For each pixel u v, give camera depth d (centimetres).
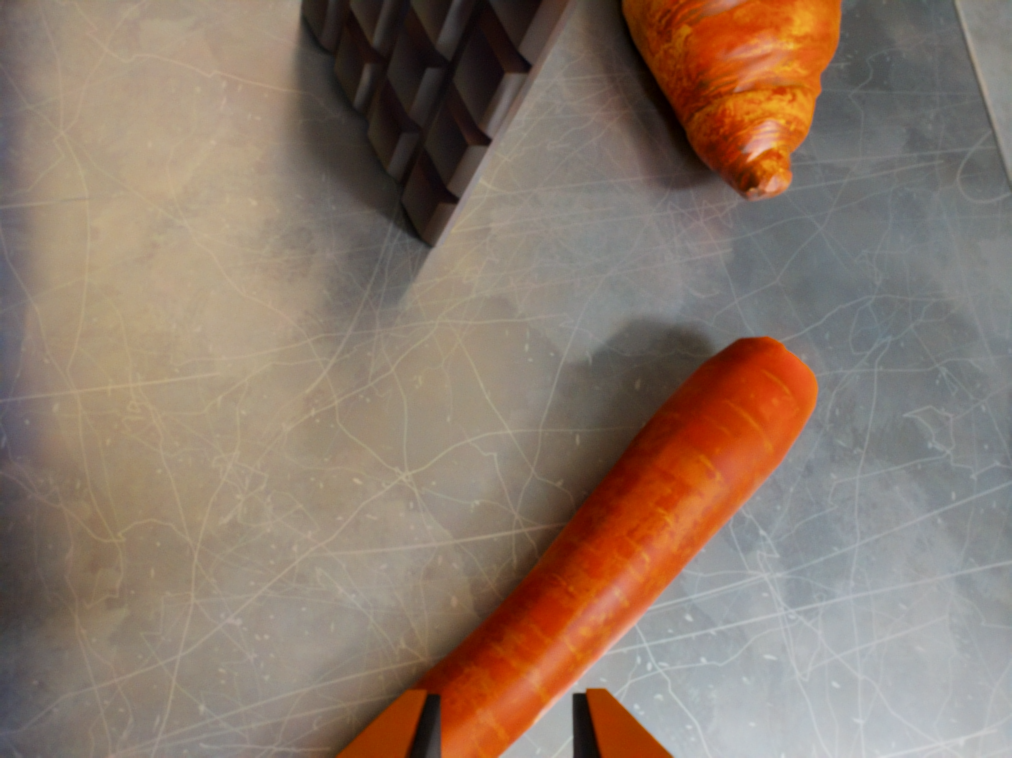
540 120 26.4
